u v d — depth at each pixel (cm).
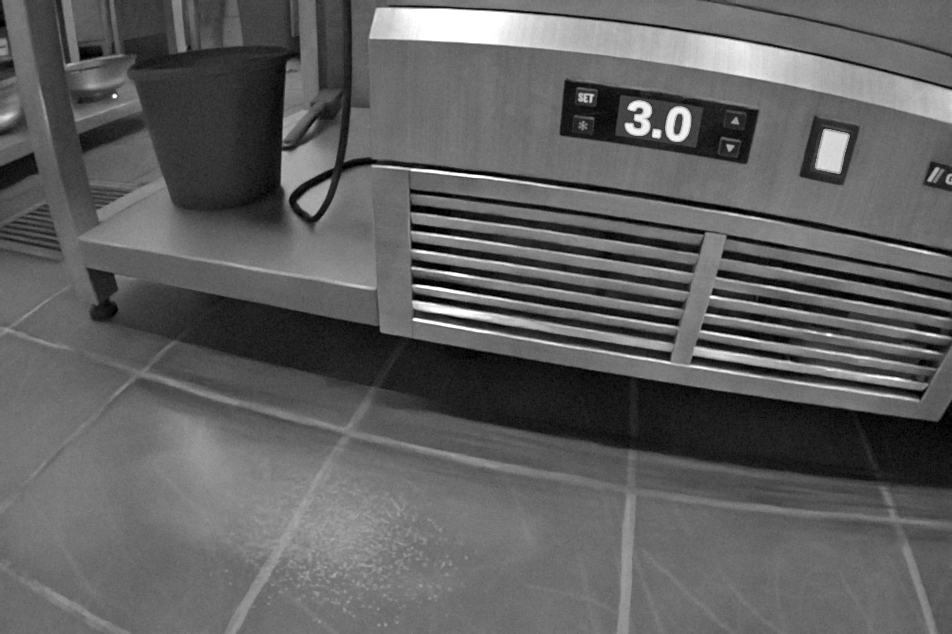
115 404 49.0
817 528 40.5
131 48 339.7
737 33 30.5
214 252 51.3
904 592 34.3
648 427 51.4
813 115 30.5
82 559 34.1
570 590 36.5
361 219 59.1
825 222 33.6
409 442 48.3
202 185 57.9
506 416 52.1
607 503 43.4
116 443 44.7
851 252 34.0
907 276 34.0
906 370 37.7
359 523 40.6
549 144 35.7
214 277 50.7
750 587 36.2
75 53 153.4
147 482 41.4
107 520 37.5
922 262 32.9
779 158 32.4
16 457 41.2
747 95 31.0
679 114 32.2
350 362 57.8
